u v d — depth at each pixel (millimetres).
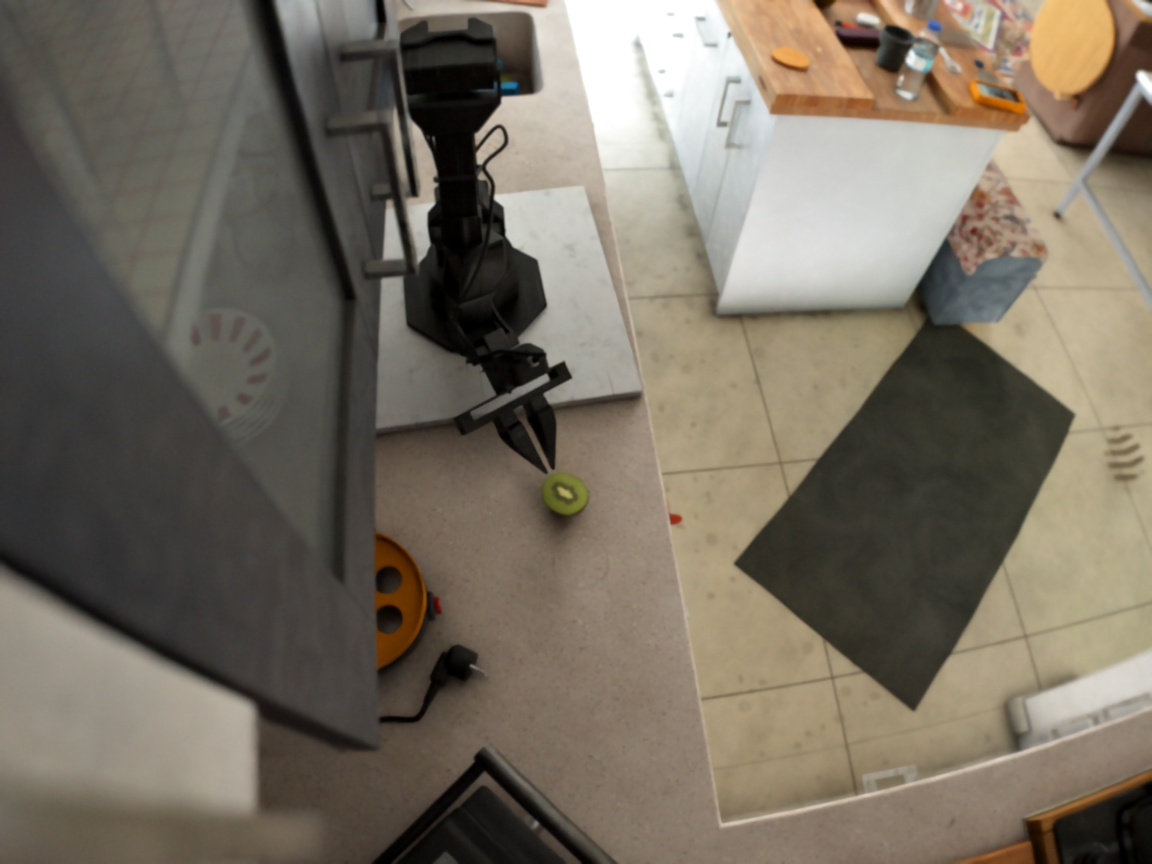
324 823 726
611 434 988
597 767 779
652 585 888
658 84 2496
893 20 1743
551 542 909
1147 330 2378
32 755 107
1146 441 2124
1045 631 1791
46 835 62
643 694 823
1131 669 1256
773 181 1769
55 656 122
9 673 106
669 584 890
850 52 1681
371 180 558
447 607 860
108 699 139
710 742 1632
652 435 992
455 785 653
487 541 904
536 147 1267
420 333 1032
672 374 2128
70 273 139
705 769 783
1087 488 2020
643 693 823
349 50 437
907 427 2083
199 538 203
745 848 740
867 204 1868
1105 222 2351
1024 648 1766
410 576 810
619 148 2611
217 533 217
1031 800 765
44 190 127
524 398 884
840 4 1814
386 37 655
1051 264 2495
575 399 993
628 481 956
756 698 1687
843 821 756
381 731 783
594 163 1253
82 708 128
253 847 121
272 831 132
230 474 233
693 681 833
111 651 144
